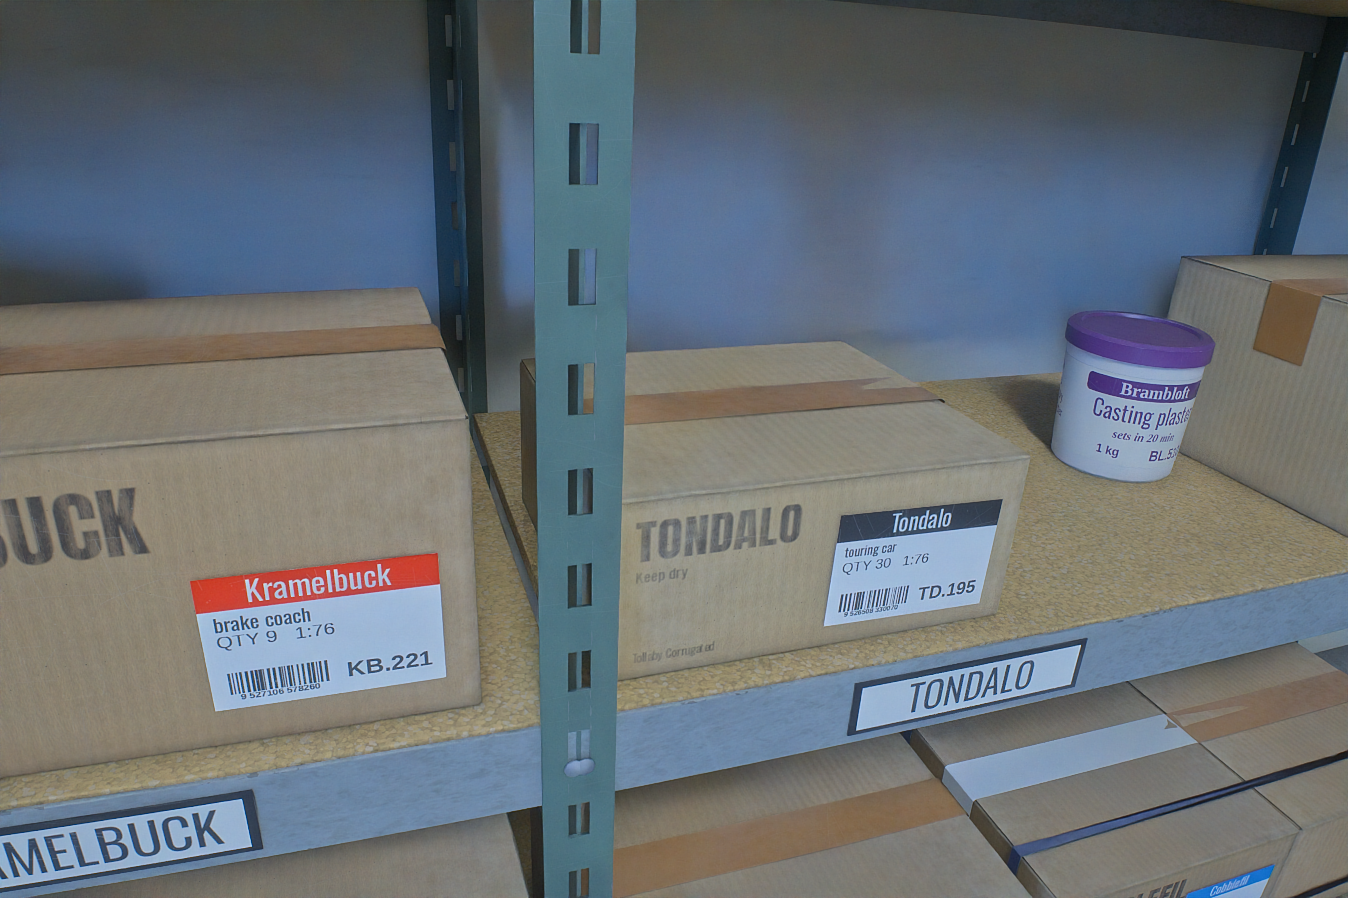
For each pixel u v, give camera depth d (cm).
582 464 42.7
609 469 43.3
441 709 48.5
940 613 57.9
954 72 93.0
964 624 58.6
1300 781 88.7
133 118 71.7
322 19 73.5
